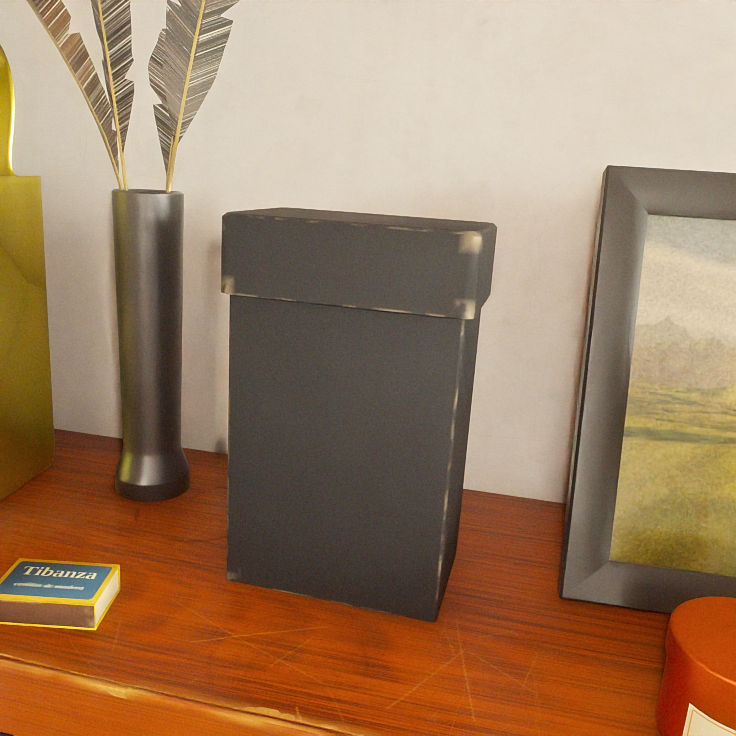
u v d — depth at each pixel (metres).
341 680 0.327
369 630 0.364
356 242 0.332
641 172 0.386
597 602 0.392
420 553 0.365
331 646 0.350
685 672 0.284
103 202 0.548
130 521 0.458
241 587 0.394
